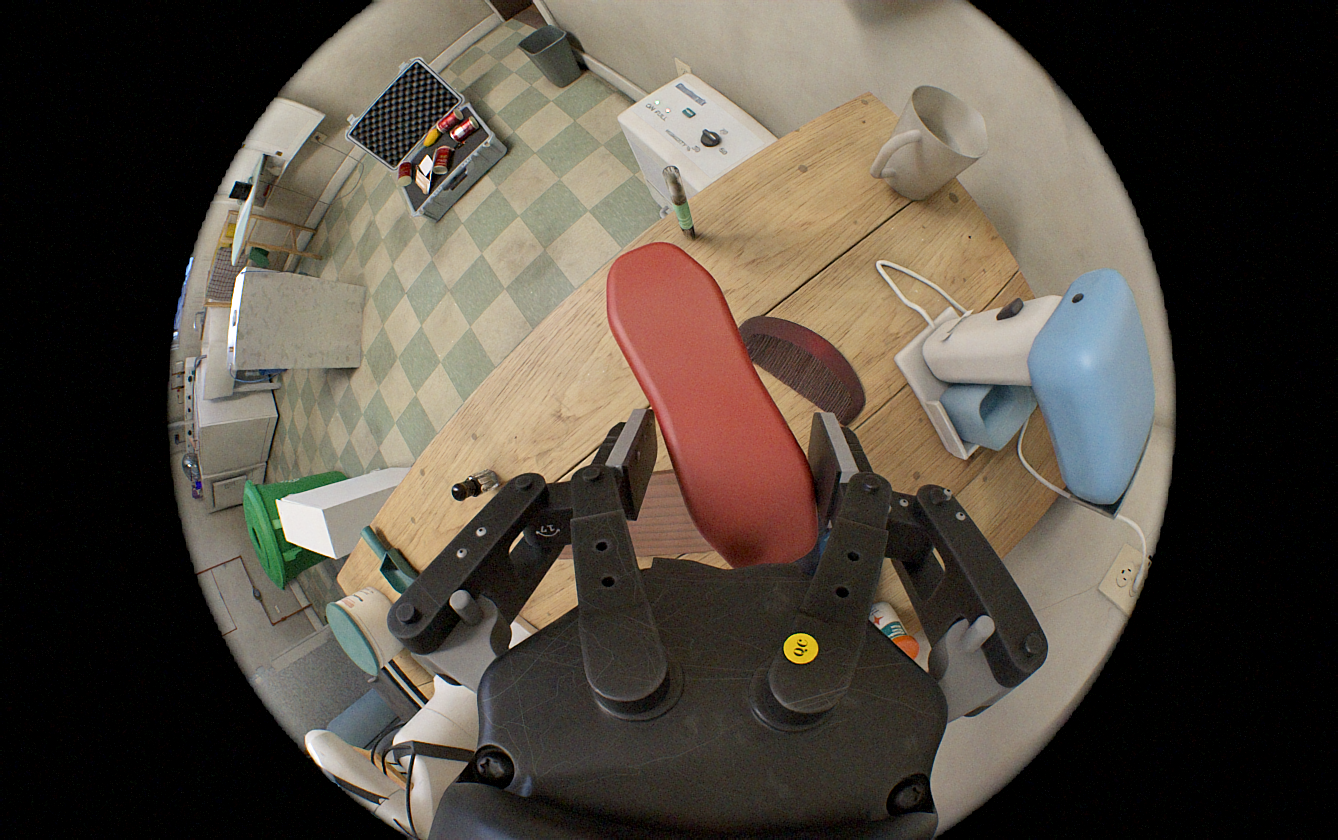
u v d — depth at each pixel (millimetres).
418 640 51
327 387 1607
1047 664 155
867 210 326
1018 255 357
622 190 1252
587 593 58
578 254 1297
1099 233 168
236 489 1522
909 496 85
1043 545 288
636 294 130
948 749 173
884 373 339
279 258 1448
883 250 327
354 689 1079
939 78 247
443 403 1442
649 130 697
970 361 229
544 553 97
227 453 1292
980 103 223
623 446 111
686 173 697
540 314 1337
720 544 112
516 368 399
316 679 886
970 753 145
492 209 1340
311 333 1174
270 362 938
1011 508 319
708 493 115
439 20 935
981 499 327
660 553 370
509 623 78
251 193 637
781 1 316
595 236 1281
